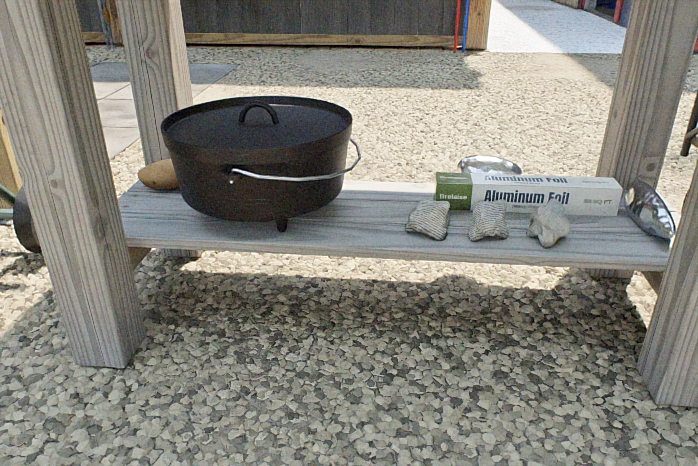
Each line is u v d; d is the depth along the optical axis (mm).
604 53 3462
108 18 3623
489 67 3111
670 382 842
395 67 3133
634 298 1126
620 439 812
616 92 1080
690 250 780
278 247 910
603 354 974
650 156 1062
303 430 826
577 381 918
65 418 855
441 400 884
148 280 1201
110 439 816
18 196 1197
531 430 827
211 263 1258
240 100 1078
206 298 1135
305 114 1007
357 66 3142
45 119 751
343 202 1048
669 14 949
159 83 1095
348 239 920
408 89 2679
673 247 829
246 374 937
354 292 1151
